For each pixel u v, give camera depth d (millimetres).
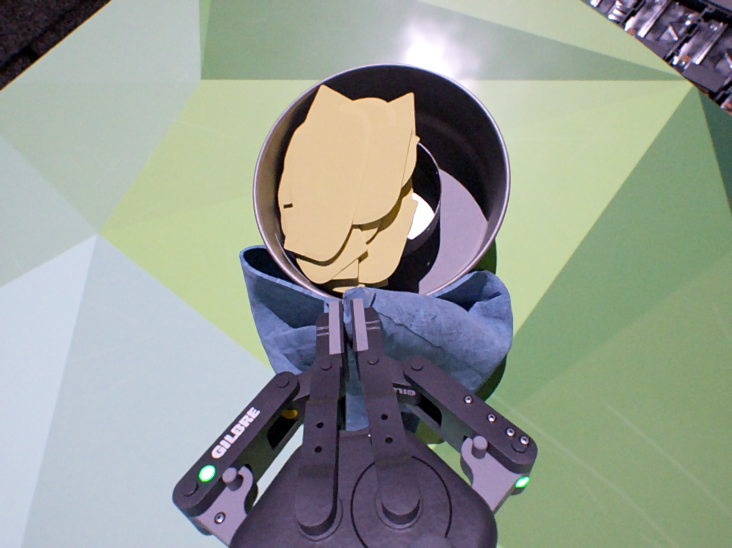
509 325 383
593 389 396
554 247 427
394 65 399
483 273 369
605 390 394
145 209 515
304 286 371
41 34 1209
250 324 464
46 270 522
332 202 376
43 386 492
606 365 398
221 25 551
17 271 529
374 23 513
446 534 116
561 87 458
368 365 166
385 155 340
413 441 140
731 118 422
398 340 256
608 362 398
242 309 469
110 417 471
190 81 541
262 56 530
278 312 424
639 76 446
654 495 372
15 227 543
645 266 409
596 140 441
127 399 471
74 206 534
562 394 399
